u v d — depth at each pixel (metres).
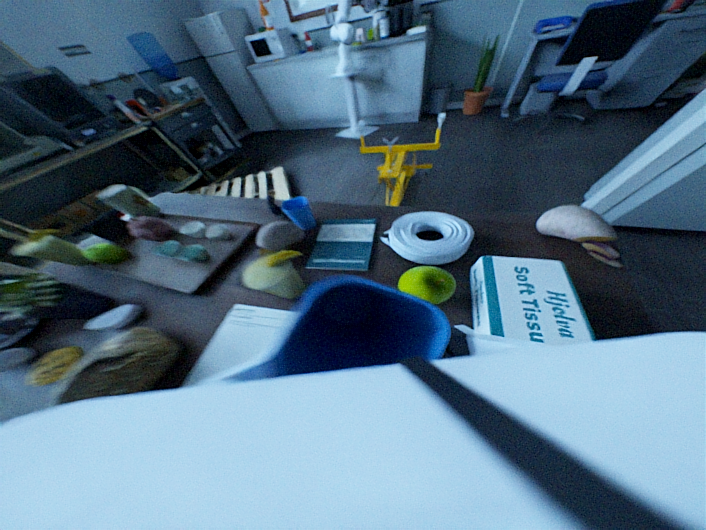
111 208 2.129
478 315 0.323
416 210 0.555
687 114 0.912
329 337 0.138
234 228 0.626
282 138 3.172
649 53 1.732
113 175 2.265
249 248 0.561
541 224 0.412
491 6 2.018
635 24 1.350
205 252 0.532
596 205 1.178
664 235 1.135
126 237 0.659
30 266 1.613
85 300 0.459
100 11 1.930
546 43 2.050
